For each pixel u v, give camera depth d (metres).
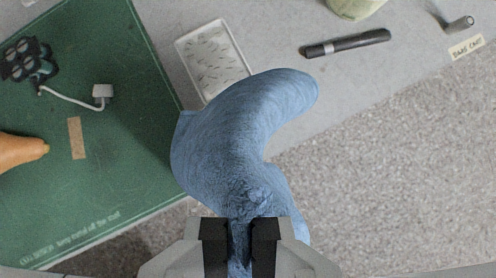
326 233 1.448
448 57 0.530
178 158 0.324
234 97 0.259
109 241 1.436
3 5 0.517
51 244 0.529
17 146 0.484
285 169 1.437
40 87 0.483
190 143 0.251
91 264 1.439
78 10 0.518
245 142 0.186
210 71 0.520
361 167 1.441
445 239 1.458
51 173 0.525
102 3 0.518
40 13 0.519
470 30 0.530
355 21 0.525
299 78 0.347
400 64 0.530
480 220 1.458
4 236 0.527
